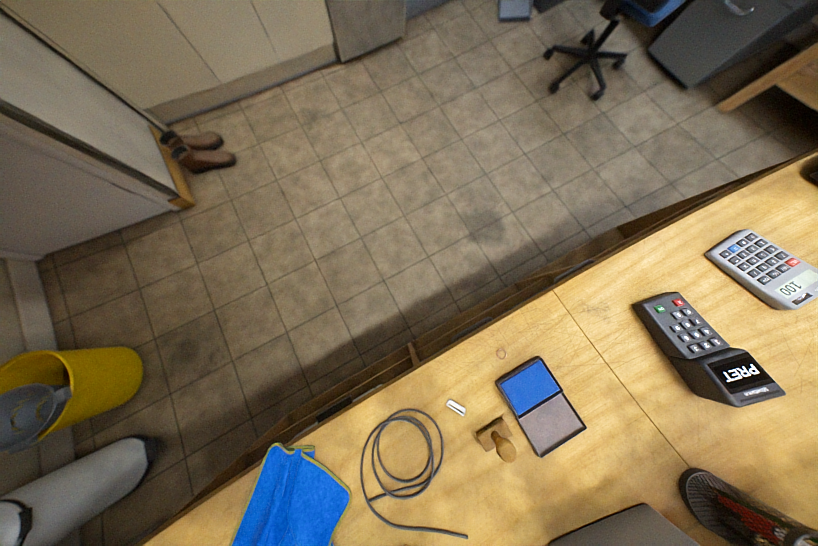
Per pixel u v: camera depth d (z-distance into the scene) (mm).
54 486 1000
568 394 478
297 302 1429
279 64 1718
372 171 1642
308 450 449
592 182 1618
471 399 475
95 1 1205
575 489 444
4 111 947
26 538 924
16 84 1025
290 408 1295
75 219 1374
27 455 1175
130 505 1213
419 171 1642
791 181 584
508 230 1538
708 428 469
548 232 1535
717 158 1649
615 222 1550
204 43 1428
